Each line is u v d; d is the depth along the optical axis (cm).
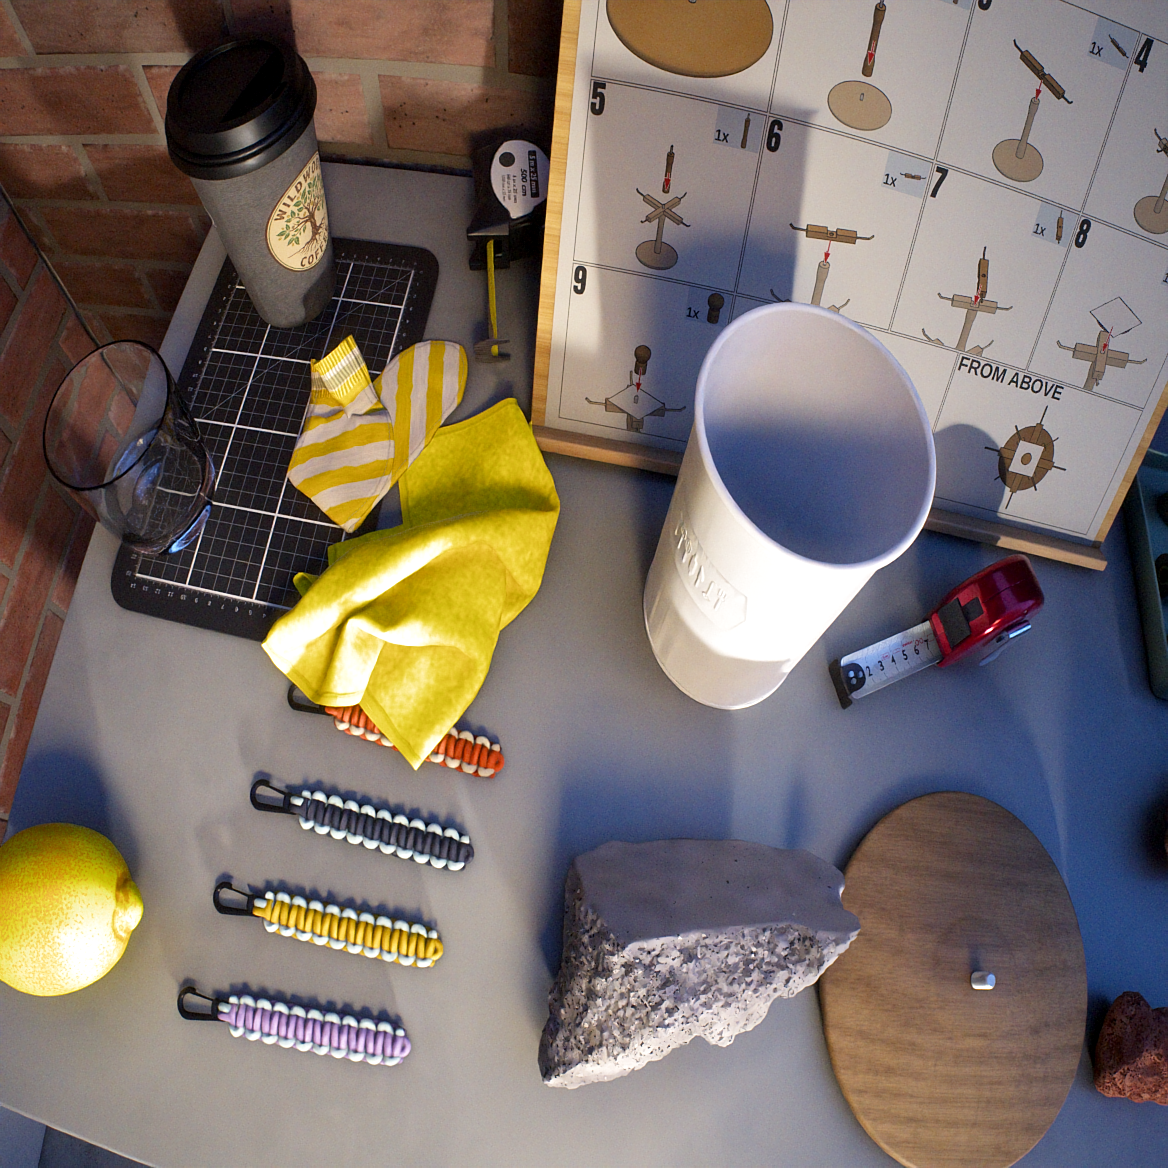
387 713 40.5
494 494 45.7
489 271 49.7
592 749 41.7
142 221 66.7
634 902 32.6
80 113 55.7
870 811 41.4
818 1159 34.7
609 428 47.2
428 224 54.4
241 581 43.4
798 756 42.3
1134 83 32.2
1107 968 38.5
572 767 41.3
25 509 75.1
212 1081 34.0
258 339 49.6
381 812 39.0
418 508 45.7
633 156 38.3
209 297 51.1
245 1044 34.9
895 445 32.1
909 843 39.1
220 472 45.9
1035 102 33.7
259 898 37.1
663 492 47.6
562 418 47.1
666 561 37.5
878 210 38.1
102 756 39.3
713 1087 35.9
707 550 31.6
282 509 45.2
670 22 34.5
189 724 40.5
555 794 40.7
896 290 40.4
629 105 36.9
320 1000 36.1
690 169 38.3
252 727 40.7
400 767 40.6
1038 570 47.7
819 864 36.4
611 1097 35.5
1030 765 42.8
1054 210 36.5
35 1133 88.0
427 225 54.4
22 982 30.1
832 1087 36.0
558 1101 35.2
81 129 57.2
